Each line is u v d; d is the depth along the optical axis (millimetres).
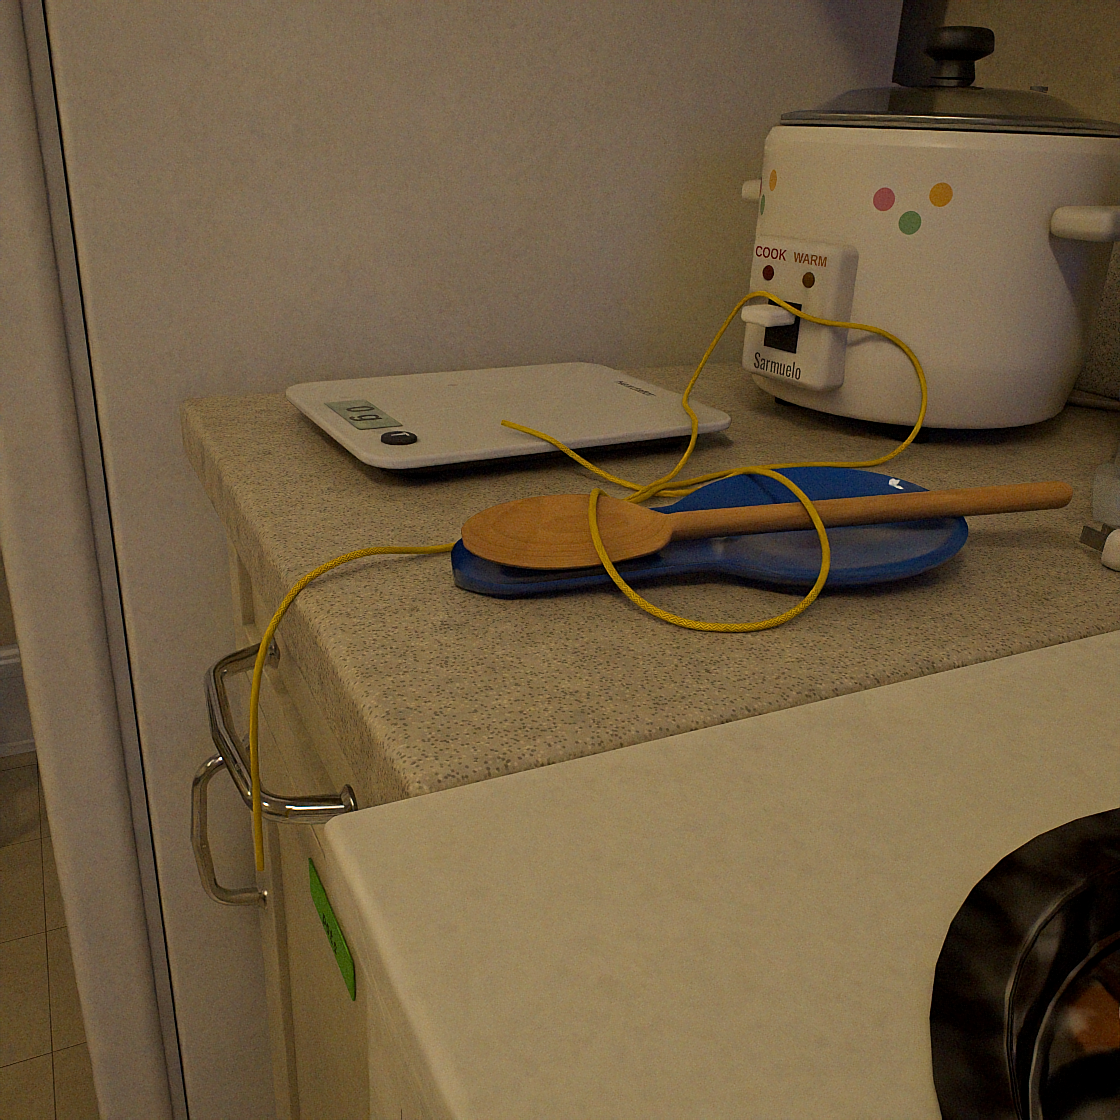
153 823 813
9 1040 1318
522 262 778
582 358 829
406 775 293
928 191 557
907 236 568
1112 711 337
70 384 681
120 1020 861
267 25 651
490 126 733
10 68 603
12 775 1840
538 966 225
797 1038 210
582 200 782
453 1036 207
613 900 245
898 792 291
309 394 610
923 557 433
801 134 599
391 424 555
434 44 697
